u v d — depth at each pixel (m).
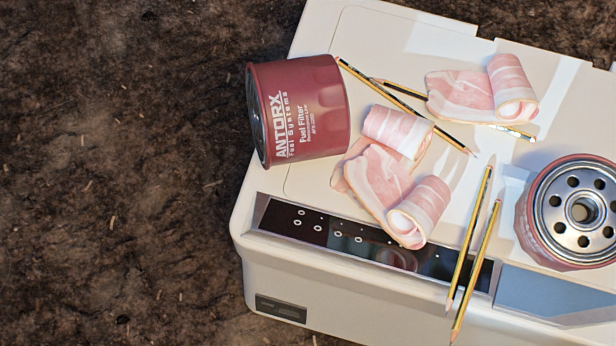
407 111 1.192
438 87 1.200
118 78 1.458
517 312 1.102
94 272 1.349
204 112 1.440
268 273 1.205
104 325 1.324
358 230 1.131
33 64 1.463
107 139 1.423
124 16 1.495
